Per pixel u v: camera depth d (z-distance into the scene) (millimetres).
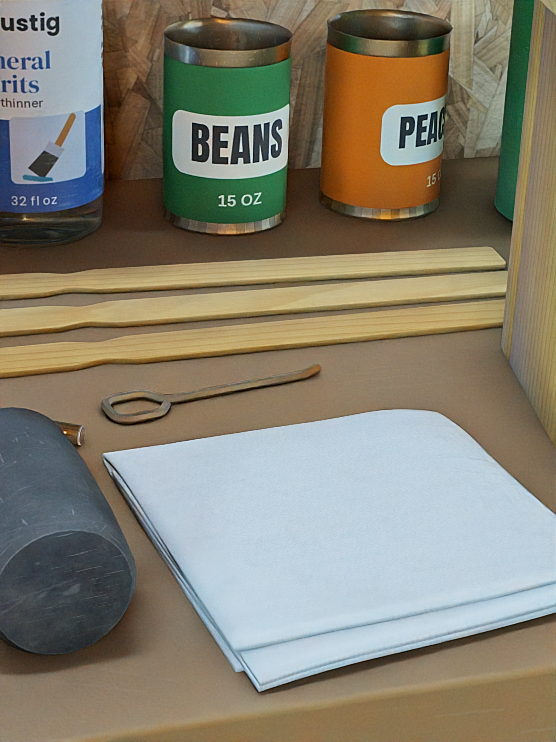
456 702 610
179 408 791
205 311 884
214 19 1008
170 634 626
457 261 958
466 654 621
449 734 615
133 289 911
